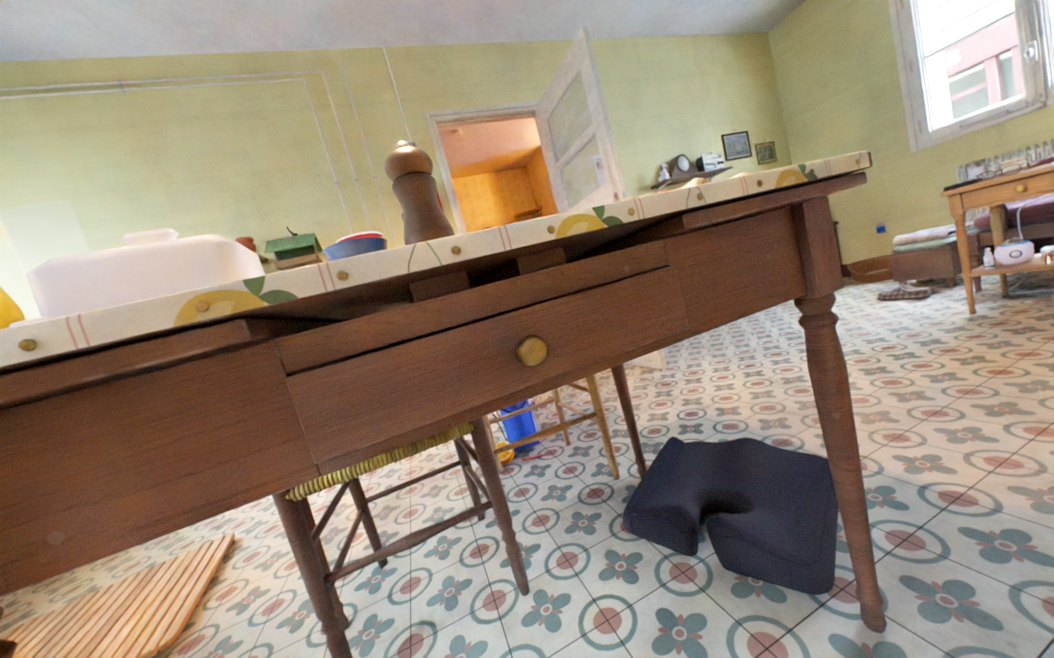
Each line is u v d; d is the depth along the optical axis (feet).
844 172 1.581
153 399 0.938
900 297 7.709
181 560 4.668
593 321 1.307
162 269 1.015
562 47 9.516
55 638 3.729
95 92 6.483
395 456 2.472
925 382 4.265
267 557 4.406
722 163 10.695
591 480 4.142
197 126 7.031
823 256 1.686
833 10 10.235
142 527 0.934
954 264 7.469
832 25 10.346
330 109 7.773
